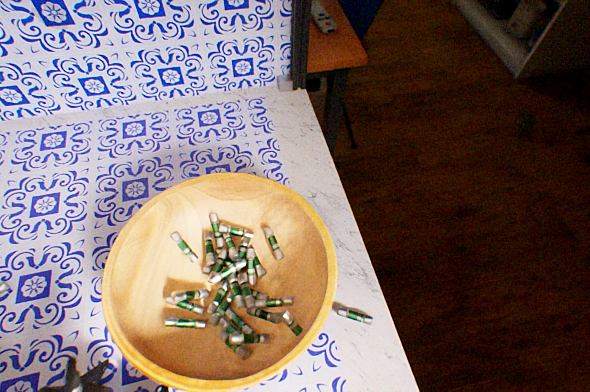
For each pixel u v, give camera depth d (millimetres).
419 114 1824
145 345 453
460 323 1280
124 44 668
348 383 510
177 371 434
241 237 588
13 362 507
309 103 802
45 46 639
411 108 1844
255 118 771
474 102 1888
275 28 715
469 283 1360
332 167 711
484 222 1504
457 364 1207
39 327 532
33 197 647
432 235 1462
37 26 610
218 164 702
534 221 1517
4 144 707
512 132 1785
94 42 653
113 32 646
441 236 1461
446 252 1425
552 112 1871
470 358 1219
